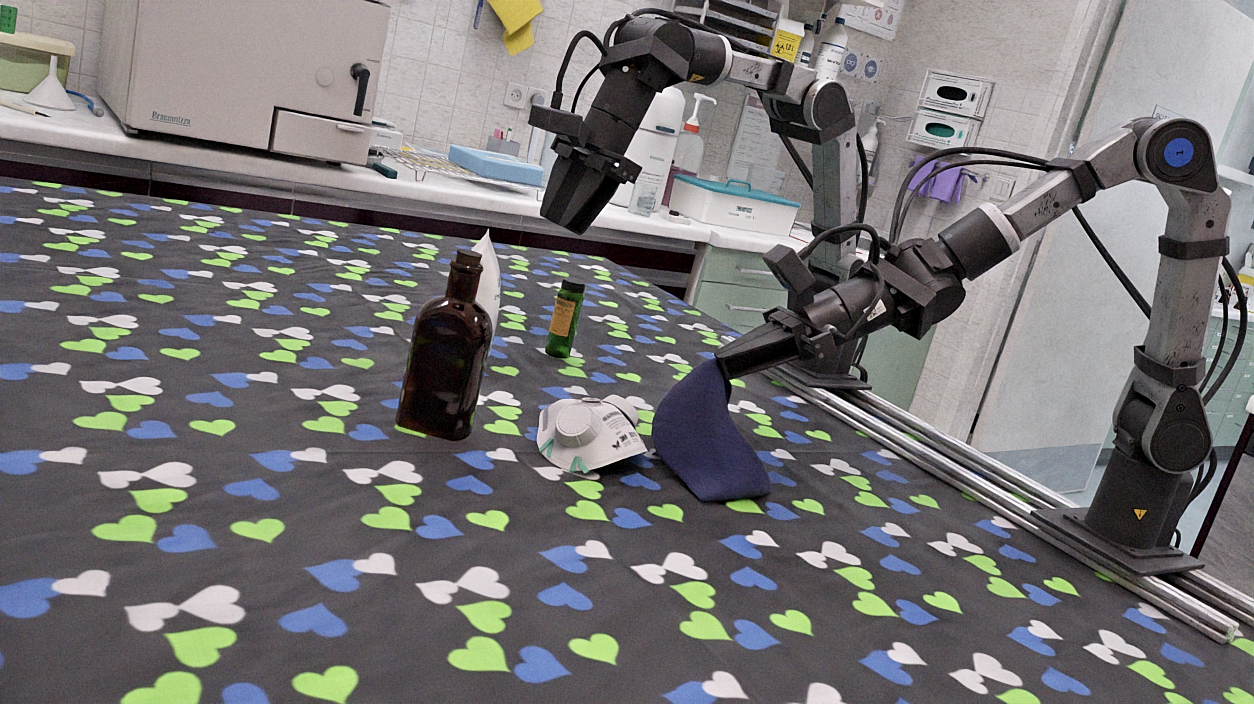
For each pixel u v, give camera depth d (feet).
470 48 9.652
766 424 3.969
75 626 1.771
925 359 12.263
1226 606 3.237
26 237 3.909
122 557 2.008
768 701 2.088
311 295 4.118
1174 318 3.169
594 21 10.283
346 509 2.433
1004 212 3.147
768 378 4.677
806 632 2.414
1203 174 2.993
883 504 3.416
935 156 3.389
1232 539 7.532
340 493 2.505
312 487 2.499
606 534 2.658
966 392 11.797
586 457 3.006
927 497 3.601
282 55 6.958
